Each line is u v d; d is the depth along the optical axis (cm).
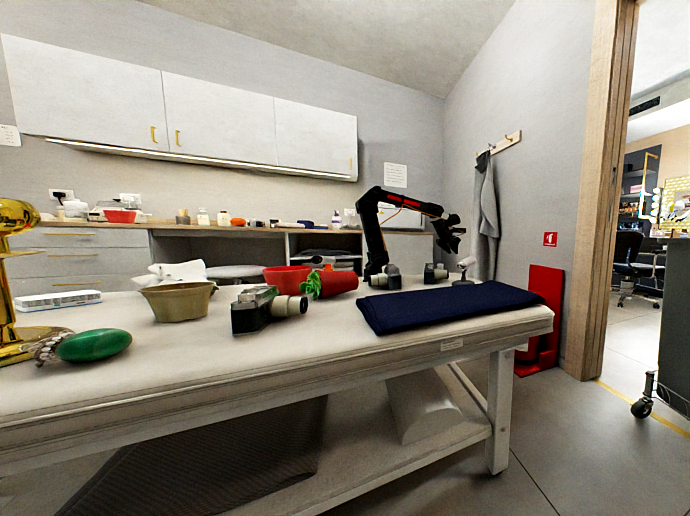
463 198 223.1
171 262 159.9
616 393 104.5
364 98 224.7
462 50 191.3
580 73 110.1
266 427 59.9
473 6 154.2
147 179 167.9
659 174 315.5
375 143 233.7
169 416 31.3
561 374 118.0
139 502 42.9
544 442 78.8
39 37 141.7
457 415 63.8
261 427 59.9
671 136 303.0
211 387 32.1
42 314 48.8
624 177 345.8
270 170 191.9
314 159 186.8
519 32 147.3
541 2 130.5
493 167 176.6
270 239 202.5
